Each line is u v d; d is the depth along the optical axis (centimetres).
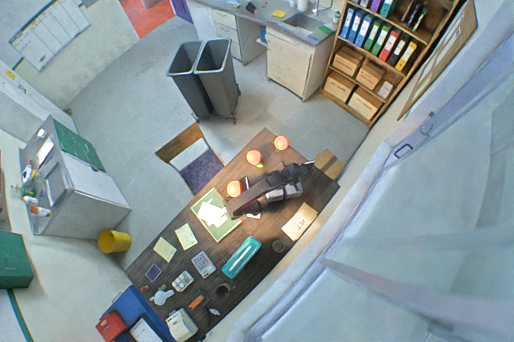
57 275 99.4
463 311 11.5
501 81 23.7
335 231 82.3
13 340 34.1
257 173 131.2
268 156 135.0
